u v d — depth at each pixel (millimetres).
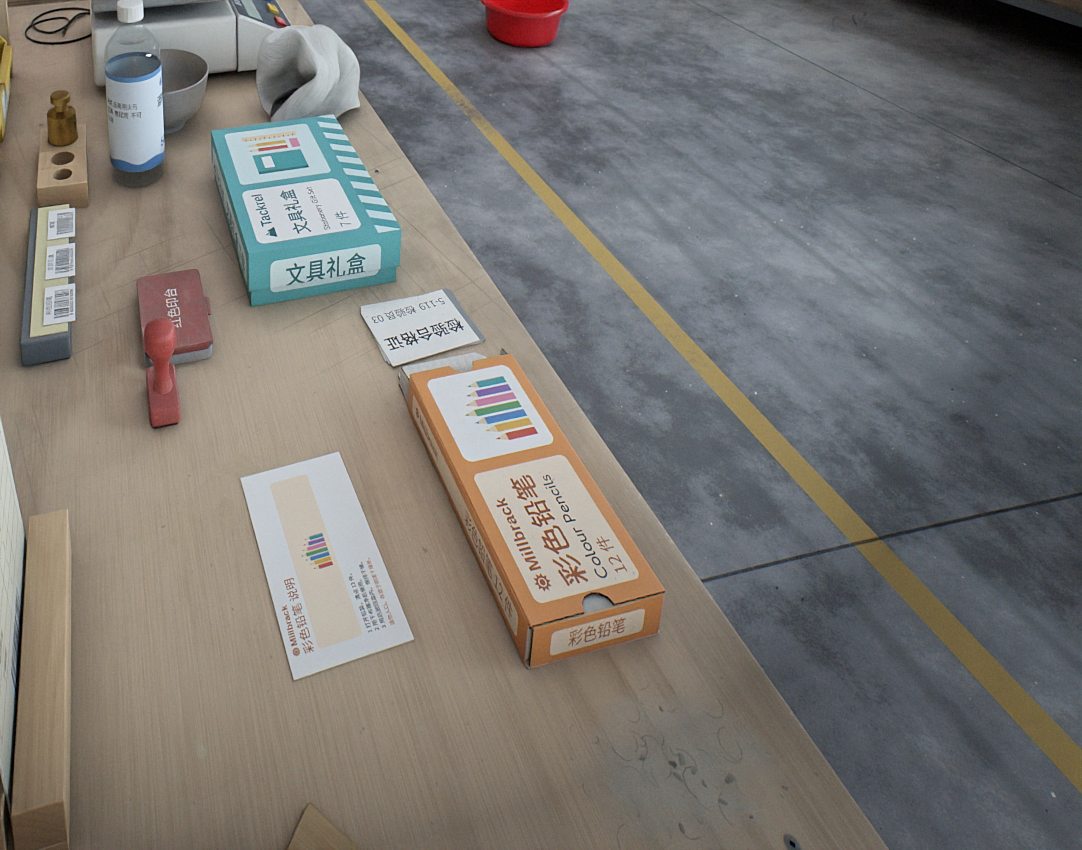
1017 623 1435
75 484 633
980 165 2708
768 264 2272
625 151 2816
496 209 2527
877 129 2922
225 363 742
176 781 462
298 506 611
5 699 448
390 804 451
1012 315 2093
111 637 531
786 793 456
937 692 1339
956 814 1203
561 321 2086
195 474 639
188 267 864
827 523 1590
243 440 667
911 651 1391
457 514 599
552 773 463
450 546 582
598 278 2231
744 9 3965
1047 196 2551
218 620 539
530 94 3210
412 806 450
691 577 560
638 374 1924
